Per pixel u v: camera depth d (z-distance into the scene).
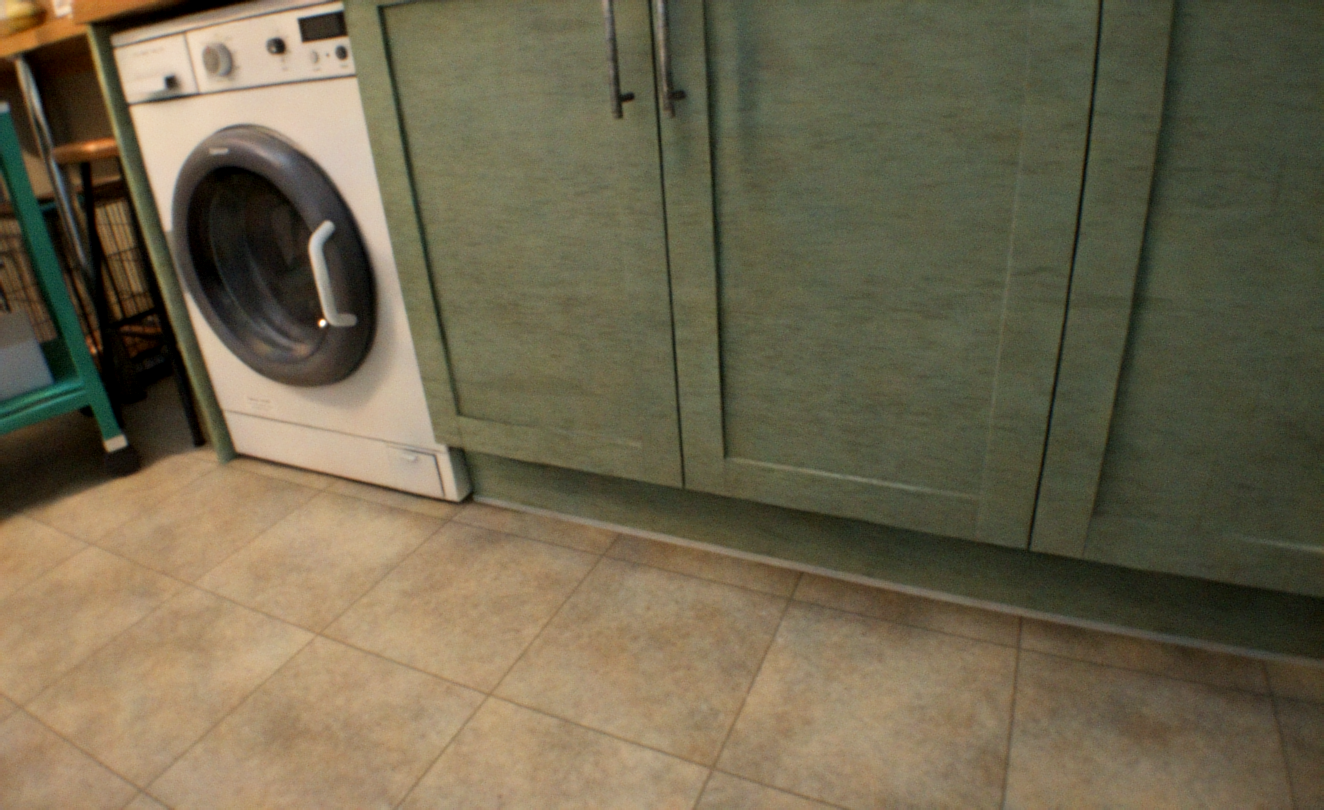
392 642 1.085
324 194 1.158
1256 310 0.719
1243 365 0.745
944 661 0.978
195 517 1.419
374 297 1.252
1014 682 0.936
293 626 1.127
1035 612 1.028
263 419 1.520
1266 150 0.660
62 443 1.754
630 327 1.037
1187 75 0.663
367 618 1.135
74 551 1.336
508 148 0.997
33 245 1.350
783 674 0.982
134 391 1.938
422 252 1.122
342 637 1.100
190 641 1.106
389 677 1.024
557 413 1.157
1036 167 0.747
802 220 0.878
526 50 0.927
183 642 1.105
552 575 1.196
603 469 1.156
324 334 1.294
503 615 1.122
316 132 1.145
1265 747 0.800
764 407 1.003
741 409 1.019
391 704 0.980
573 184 0.980
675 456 1.089
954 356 0.872
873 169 0.822
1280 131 0.648
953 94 0.758
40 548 1.350
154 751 0.919
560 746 0.906
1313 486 0.760
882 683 0.955
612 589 1.156
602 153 0.945
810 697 0.945
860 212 0.847
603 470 1.157
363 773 0.884
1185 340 0.761
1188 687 0.894
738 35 0.819
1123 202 0.726
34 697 1.005
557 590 1.163
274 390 1.460
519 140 0.985
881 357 0.908
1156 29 0.652
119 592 1.221
